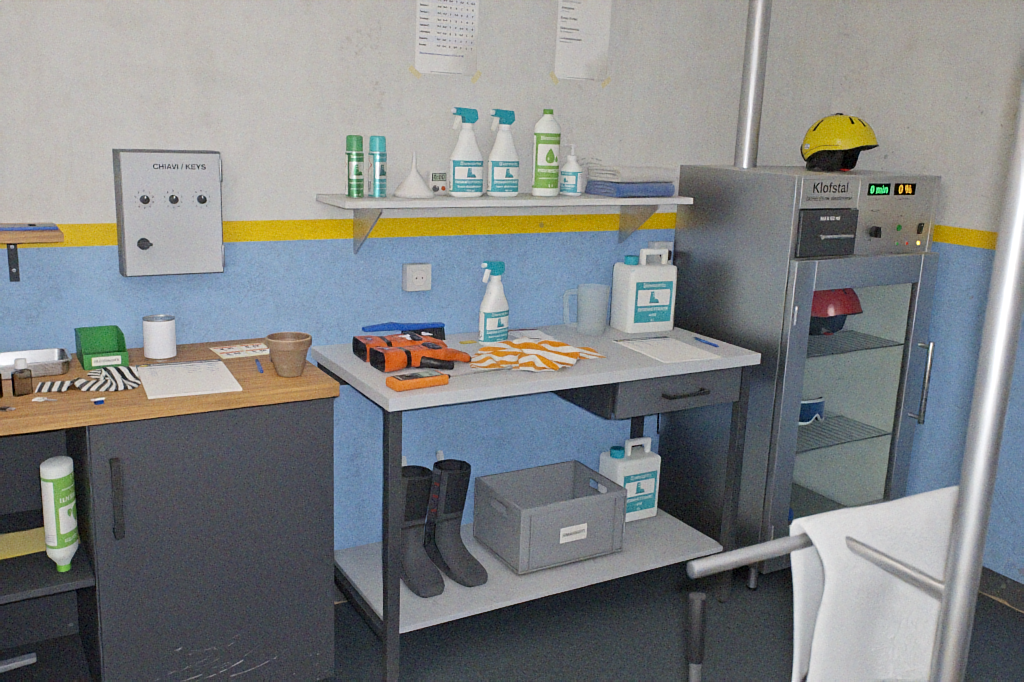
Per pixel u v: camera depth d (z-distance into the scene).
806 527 1.129
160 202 2.506
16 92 2.367
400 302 3.021
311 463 2.396
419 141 2.936
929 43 3.393
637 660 2.879
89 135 2.469
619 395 2.796
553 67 3.118
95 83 2.451
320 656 2.529
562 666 2.831
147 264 2.522
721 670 2.844
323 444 2.401
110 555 2.191
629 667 2.840
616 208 3.369
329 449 2.413
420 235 3.006
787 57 3.622
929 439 3.525
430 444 3.190
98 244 2.536
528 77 3.079
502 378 2.625
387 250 2.960
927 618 1.229
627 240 3.424
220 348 2.659
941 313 3.439
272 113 2.692
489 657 2.863
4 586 2.171
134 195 2.470
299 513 2.409
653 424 3.679
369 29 2.781
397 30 2.825
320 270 2.863
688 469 3.532
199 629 2.340
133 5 2.456
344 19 2.738
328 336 2.922
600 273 3.395
